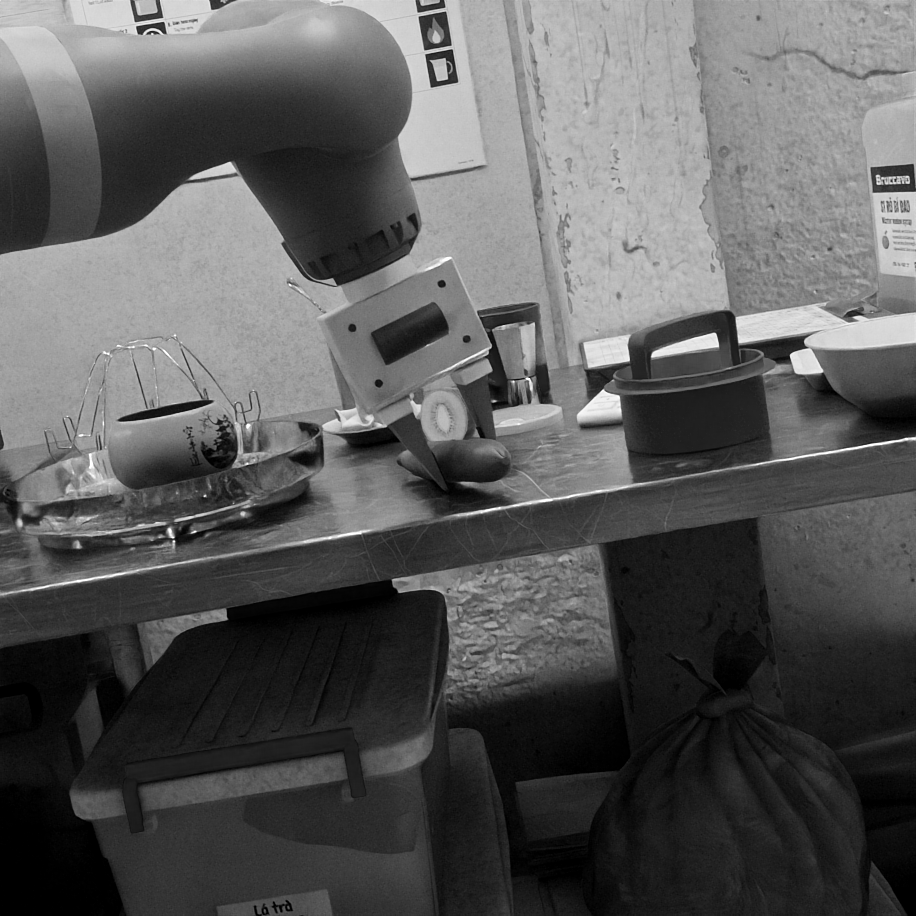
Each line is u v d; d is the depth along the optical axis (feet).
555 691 6.132
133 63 2.912
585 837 4.504
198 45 2.960
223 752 3.557
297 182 3.226
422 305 3.436
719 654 3.887
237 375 5.812
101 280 5.723
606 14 5.208
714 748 3.732
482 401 3.533
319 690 4.036
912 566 6.063
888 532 6.031
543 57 5.232
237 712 3.994
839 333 3.783
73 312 5.745
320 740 3.543
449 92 5.608
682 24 5.224
